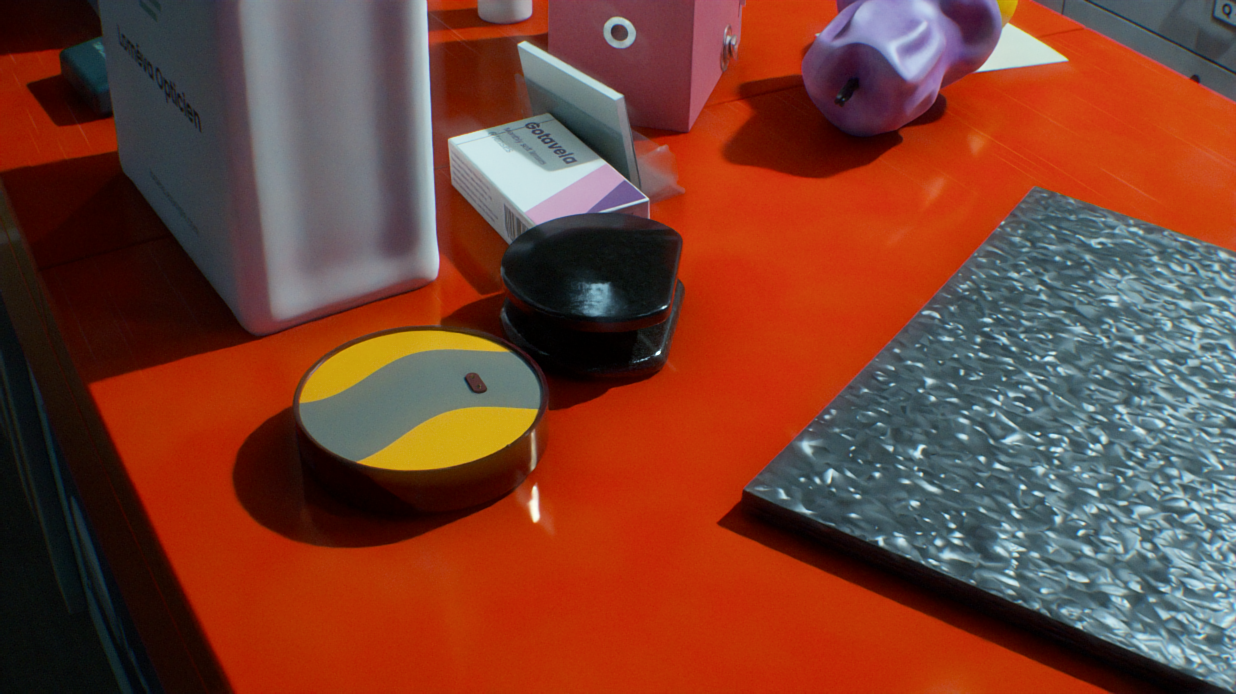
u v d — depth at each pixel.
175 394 0.586
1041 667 0.471
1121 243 0.691
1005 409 0.574
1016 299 0.644
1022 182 0.764
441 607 0.490
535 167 0.699
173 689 0.619
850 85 0.764
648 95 0.793
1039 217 0.710
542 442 0.550
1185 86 0.890
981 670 0.470
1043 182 0.765
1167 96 0.874
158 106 0.650
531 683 0.462
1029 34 0.949
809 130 0.807
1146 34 2.190
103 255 0.678
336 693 0.455
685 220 0.717
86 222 0.705
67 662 1.660
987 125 0.823
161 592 0.549
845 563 0.513
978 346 0.612
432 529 0.523
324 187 0.605
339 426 0.538
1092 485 0.535
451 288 0.659
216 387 0.591
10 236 0.754
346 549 0.512
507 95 0.836
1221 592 0.485
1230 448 0.555
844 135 0.804
